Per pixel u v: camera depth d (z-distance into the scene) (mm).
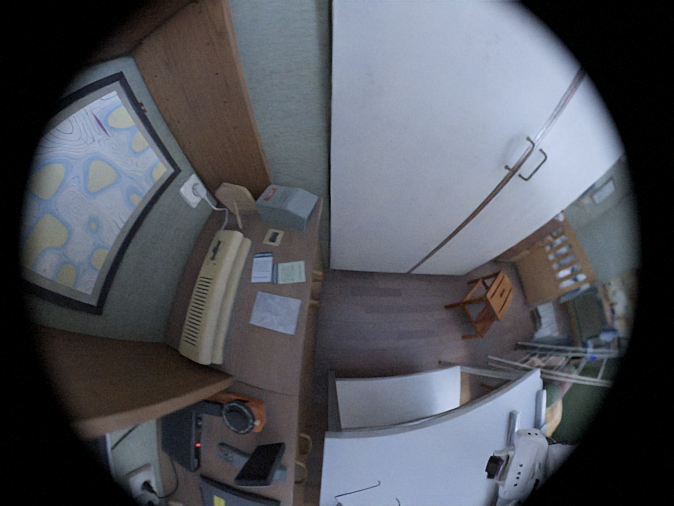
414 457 156
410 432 196
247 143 291
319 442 567
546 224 483
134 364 99
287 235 414
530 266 917
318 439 578
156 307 251
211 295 268
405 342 895
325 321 977
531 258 910
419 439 182
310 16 86
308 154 370
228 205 400
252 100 229
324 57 158
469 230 535
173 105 159
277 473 122
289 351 278
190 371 182
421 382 589
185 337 219
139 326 189
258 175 382
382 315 993
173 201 298
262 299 330
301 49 143
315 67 177
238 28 84
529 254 939
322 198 519
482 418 171
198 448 119
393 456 166
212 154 304
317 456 507
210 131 245
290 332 297
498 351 754
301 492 245
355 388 600
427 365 802
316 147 350
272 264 372
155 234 253
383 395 574
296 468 229
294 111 263
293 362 267
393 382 605
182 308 302
